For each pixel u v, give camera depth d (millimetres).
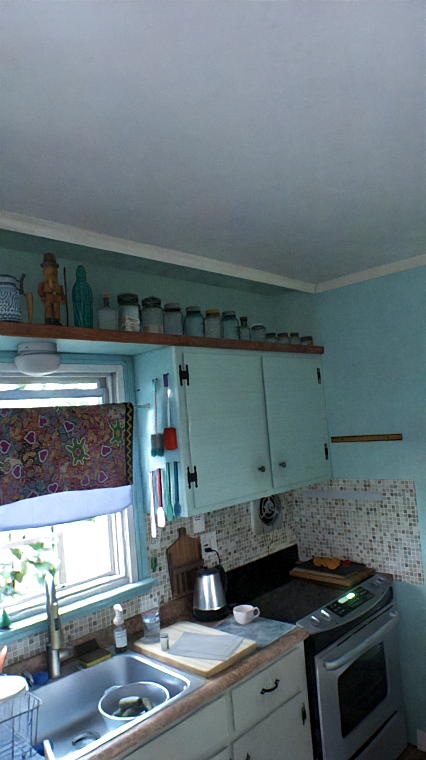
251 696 1909
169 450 2282
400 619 2754
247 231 2125
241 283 2951
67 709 1891
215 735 1763
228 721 1829
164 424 2305
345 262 2694
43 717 1823
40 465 1945
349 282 2958
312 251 2463
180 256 2320
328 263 2688
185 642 2075
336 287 3022
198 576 2498
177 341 2241
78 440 2085
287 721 2039
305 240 2296
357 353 2936
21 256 2123
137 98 1189
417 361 2694
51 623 1780
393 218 2105
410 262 2702
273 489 2635
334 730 2197
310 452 2889
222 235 2148
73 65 1057
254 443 2553
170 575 2462
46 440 1979
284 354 2835
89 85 1126
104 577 2350
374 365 2863
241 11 950
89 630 2141
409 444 2725
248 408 2550
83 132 1308
